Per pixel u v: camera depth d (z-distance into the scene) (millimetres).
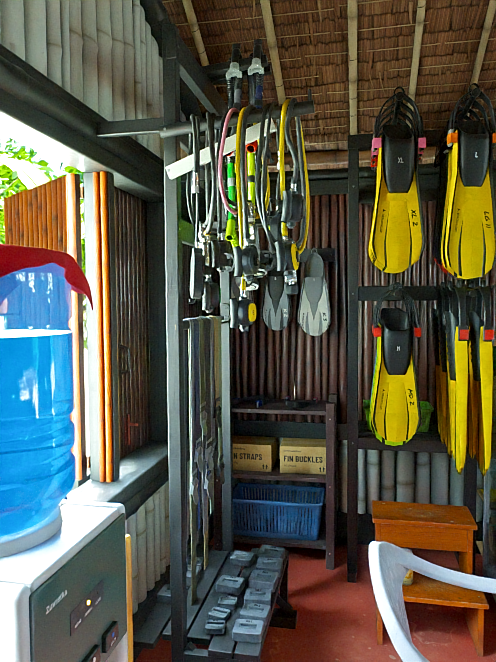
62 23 1564
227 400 2258
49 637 743
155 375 2417
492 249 2065
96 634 875
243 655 1622
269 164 3050
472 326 2035
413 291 2591
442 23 2300
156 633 1727
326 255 2951
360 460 3004
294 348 3043
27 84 1293
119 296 2148
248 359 3170
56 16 1519
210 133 1460
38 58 1437
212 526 3101
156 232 2380
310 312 2816
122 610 971
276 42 2424
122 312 2177
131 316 2261
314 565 2784
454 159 2042
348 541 2703
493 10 2194
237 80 1874
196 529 1947
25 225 2082
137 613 2066
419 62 2482
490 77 2523
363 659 2052
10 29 1334
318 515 2775
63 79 1571
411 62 2483
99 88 1807
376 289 2623
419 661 948
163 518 2366
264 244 3046
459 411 2012
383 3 2238
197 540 1959
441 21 2289
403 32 2355
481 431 2089
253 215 1544
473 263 2062
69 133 1535
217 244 1588
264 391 3098
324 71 2565
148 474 2018
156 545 2297
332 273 2978
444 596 2097
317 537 2797
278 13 2312
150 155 2130
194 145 1446
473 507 2578
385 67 2517
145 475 1990
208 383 1926
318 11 2281
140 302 2351
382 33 2367
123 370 2190
